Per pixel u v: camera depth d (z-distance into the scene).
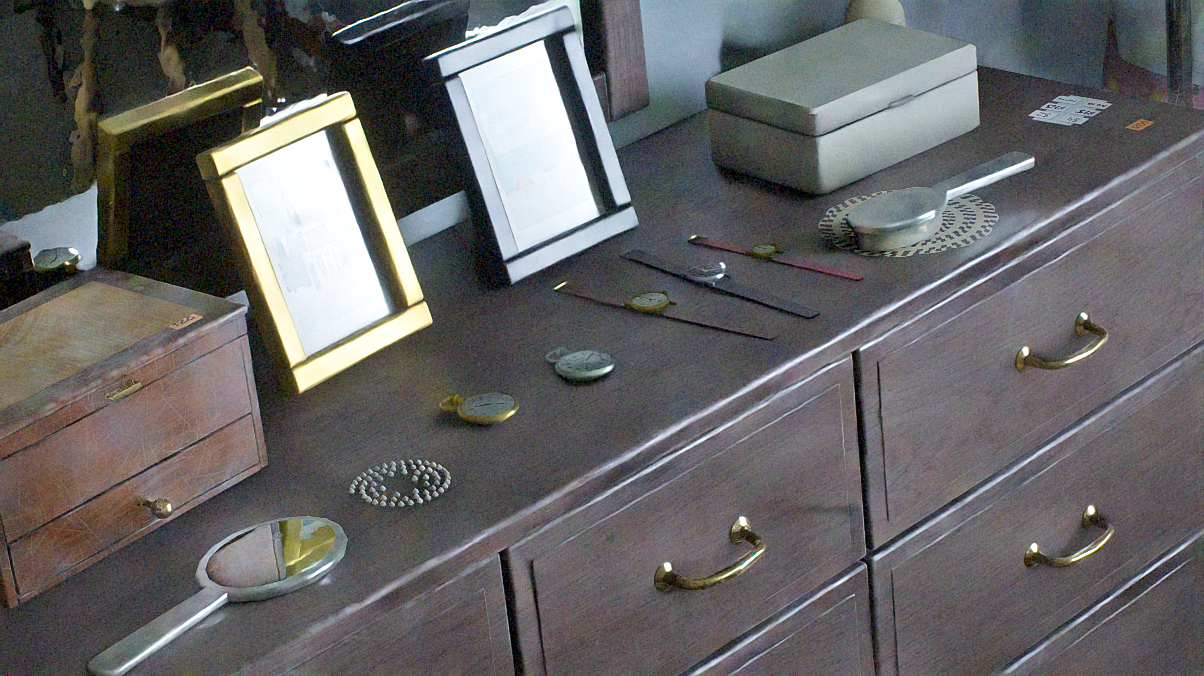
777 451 2.390
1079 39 3.404
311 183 2.427
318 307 2.420
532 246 2.576
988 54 3.281
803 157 2.674
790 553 2.432
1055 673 2.773
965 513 2.608
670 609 2.335
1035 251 2.598
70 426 2.106
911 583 2.568
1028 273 2.597
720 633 2.391
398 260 2.465
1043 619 2.737
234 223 2.354
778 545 2.418
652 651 2.330
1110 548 2.795
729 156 2.754
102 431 2.130
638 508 2.279
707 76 2.946
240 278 2.375
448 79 2.515
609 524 2.258
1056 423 2.683
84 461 2.122
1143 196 2.705
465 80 2.542
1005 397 2.611
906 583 2.563
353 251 2.451
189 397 2.191
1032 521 2.687
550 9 2.601
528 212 2.576
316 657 2.066
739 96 2.713
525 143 2.579
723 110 2.738
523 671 2.228
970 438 2.585
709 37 2.935
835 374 2.426
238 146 2.361
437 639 2.147
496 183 2.556
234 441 2.235
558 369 2.373
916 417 2.519
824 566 2.474
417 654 2.135
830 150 2.668
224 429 2.225
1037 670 2.750
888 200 2.577
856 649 2.530
